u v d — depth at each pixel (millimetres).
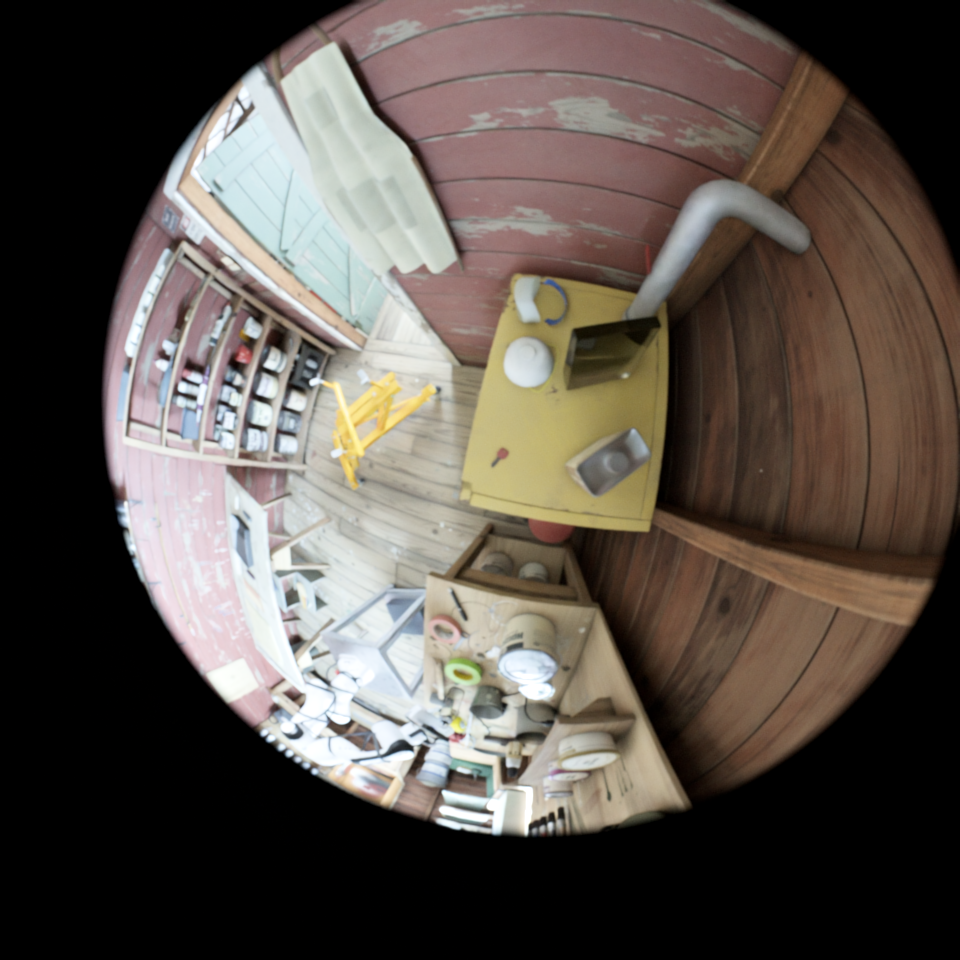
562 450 548
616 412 567
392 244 545
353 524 1475
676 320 730
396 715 843
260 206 447
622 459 348
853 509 107
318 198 366
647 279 452
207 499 571
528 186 420
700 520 369
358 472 1574
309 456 1589
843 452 146
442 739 224
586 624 601
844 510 120
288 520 1427
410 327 1850
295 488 1512
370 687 474
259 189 376
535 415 566
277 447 1313
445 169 376
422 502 1536
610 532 1013
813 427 208
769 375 319
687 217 272
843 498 128
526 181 408
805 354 233
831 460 164
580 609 617
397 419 1584
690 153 251
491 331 1174
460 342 1367
